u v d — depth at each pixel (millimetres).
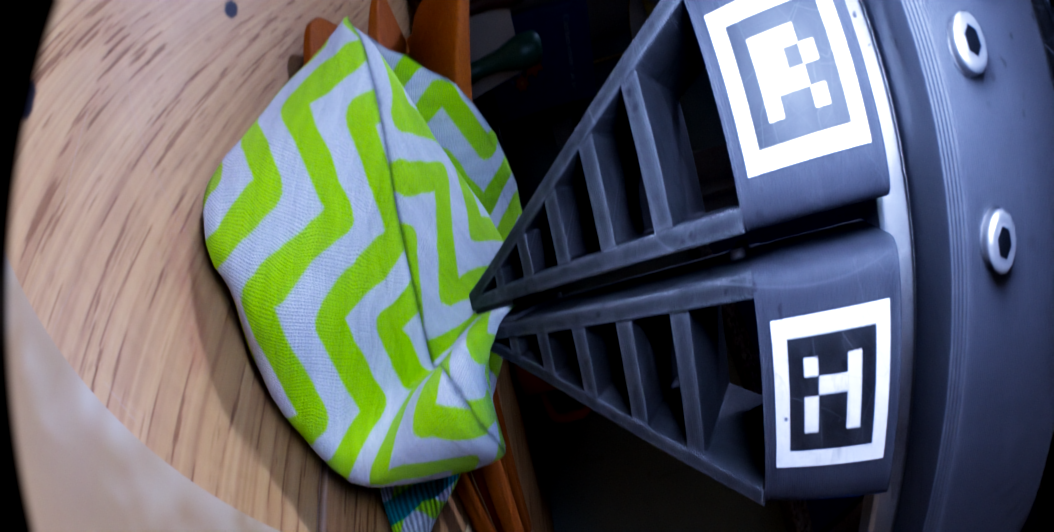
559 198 60
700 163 628
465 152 100
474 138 99
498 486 129
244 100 51
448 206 81
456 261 85
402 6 173
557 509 372
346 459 60
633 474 371
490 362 115
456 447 67
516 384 325
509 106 599
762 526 298
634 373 55
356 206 60
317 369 55
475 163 104
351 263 60
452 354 69
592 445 399
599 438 401
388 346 71
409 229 72
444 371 67
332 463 59
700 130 638
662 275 61
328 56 53
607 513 356
